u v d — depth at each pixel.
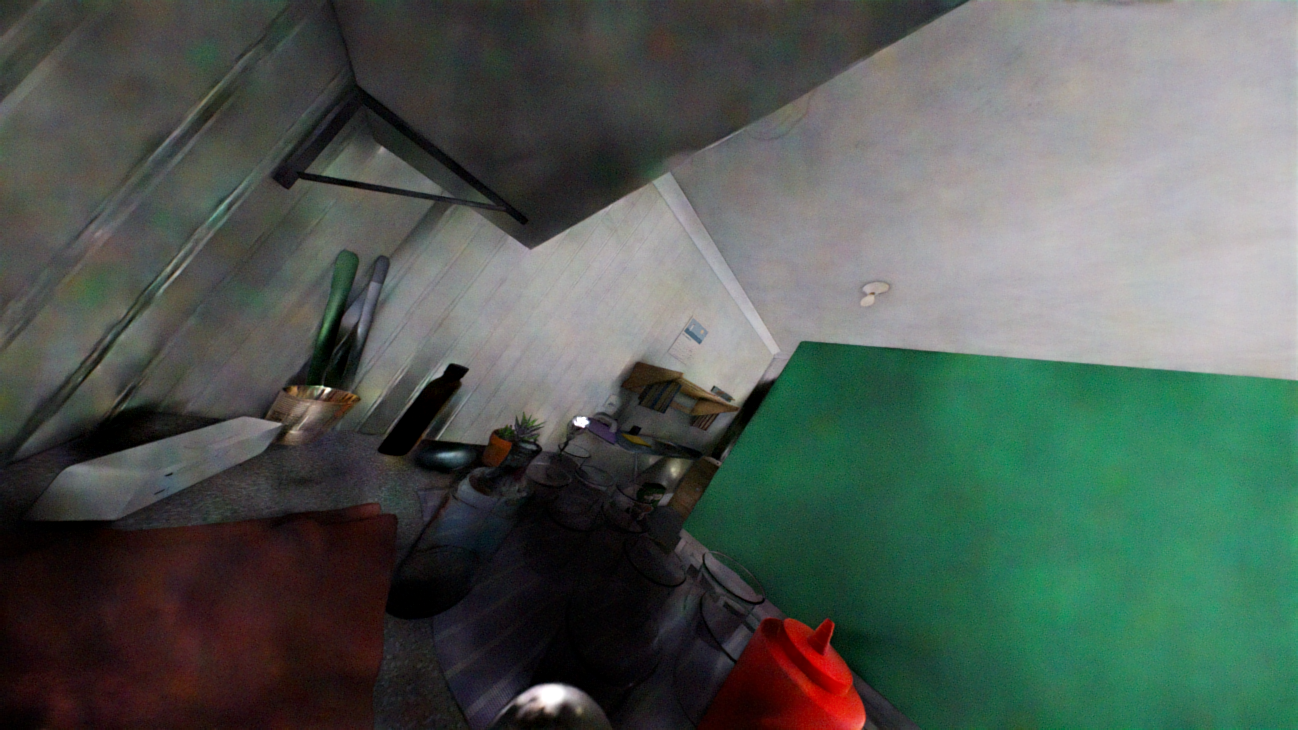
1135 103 0.576
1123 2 0.481
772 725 0.129
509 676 0.188
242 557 0.169
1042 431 0.406
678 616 0.305
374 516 0.230
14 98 0.104
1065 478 0.374
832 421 0.584
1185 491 0.320
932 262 1.130
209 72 0.149
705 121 0.159
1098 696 0.296
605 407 1.571
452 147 0.274
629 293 1.371
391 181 0.443
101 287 0.175
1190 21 0.475
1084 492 0.360
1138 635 0.299
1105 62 0.543
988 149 0.732
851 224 1.103
